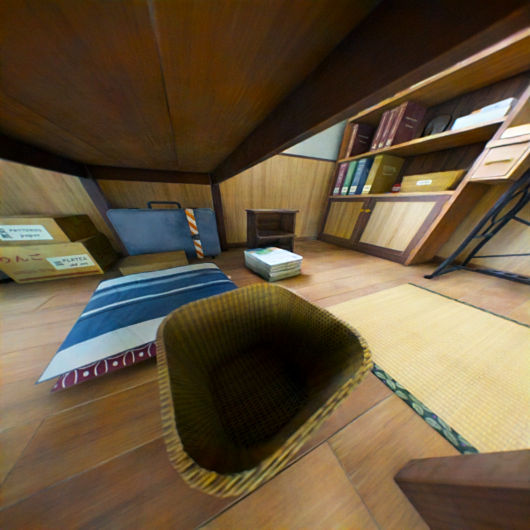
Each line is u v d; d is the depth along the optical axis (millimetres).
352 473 238
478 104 808
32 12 147
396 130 942
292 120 259
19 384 347
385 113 970
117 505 211
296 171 1240
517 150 548
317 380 300
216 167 800
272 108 293
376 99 162
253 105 284
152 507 210
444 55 113
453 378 366
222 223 1158
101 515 204
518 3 87
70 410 305
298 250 1347
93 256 828
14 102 284
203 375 327
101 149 539
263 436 271
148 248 888
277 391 335
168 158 642
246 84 234
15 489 222
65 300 640
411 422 294
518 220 741
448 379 364
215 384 347
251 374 368
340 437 274
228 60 195
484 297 693
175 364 200
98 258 866
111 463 244
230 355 408
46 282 778
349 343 225
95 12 146
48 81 232
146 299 479
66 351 326
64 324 516
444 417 299
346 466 244
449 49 110
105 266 910
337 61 176
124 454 253
